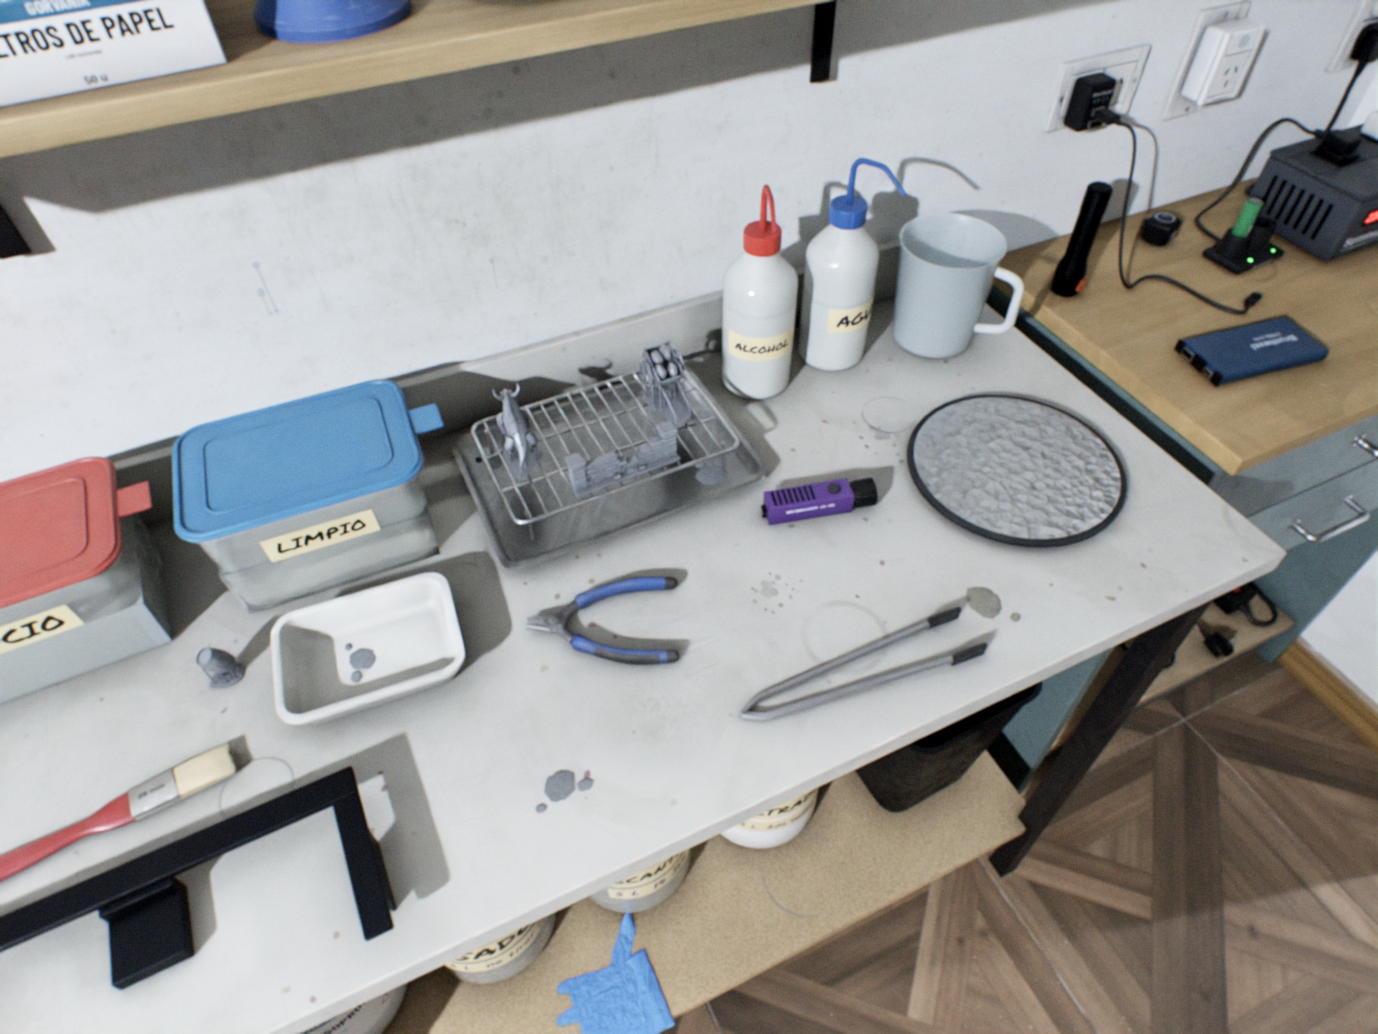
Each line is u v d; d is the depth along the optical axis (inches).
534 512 30.96
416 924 21.75
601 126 29.15
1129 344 37.06
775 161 33.07
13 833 23.46
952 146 36.33
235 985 20.87
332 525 26.70
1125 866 53.13
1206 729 59.17
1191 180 44.77
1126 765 57.52
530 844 23.06
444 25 20.13
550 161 29.22
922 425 33.24
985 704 26.42
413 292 30.32
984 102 35.47
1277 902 51.57
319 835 23.30
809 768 24.38
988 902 51.84
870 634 27.36
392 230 28.50
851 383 35.61
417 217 28.56
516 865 22.69
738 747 24.84
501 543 29.80
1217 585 28.46
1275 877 52.54
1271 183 41.71
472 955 39.22
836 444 33.19
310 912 21.98
